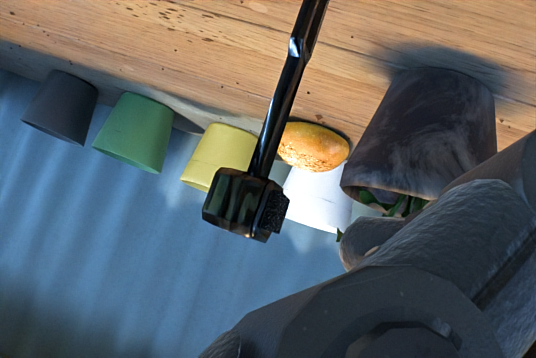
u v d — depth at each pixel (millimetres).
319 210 512
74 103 597
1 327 639
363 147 263
